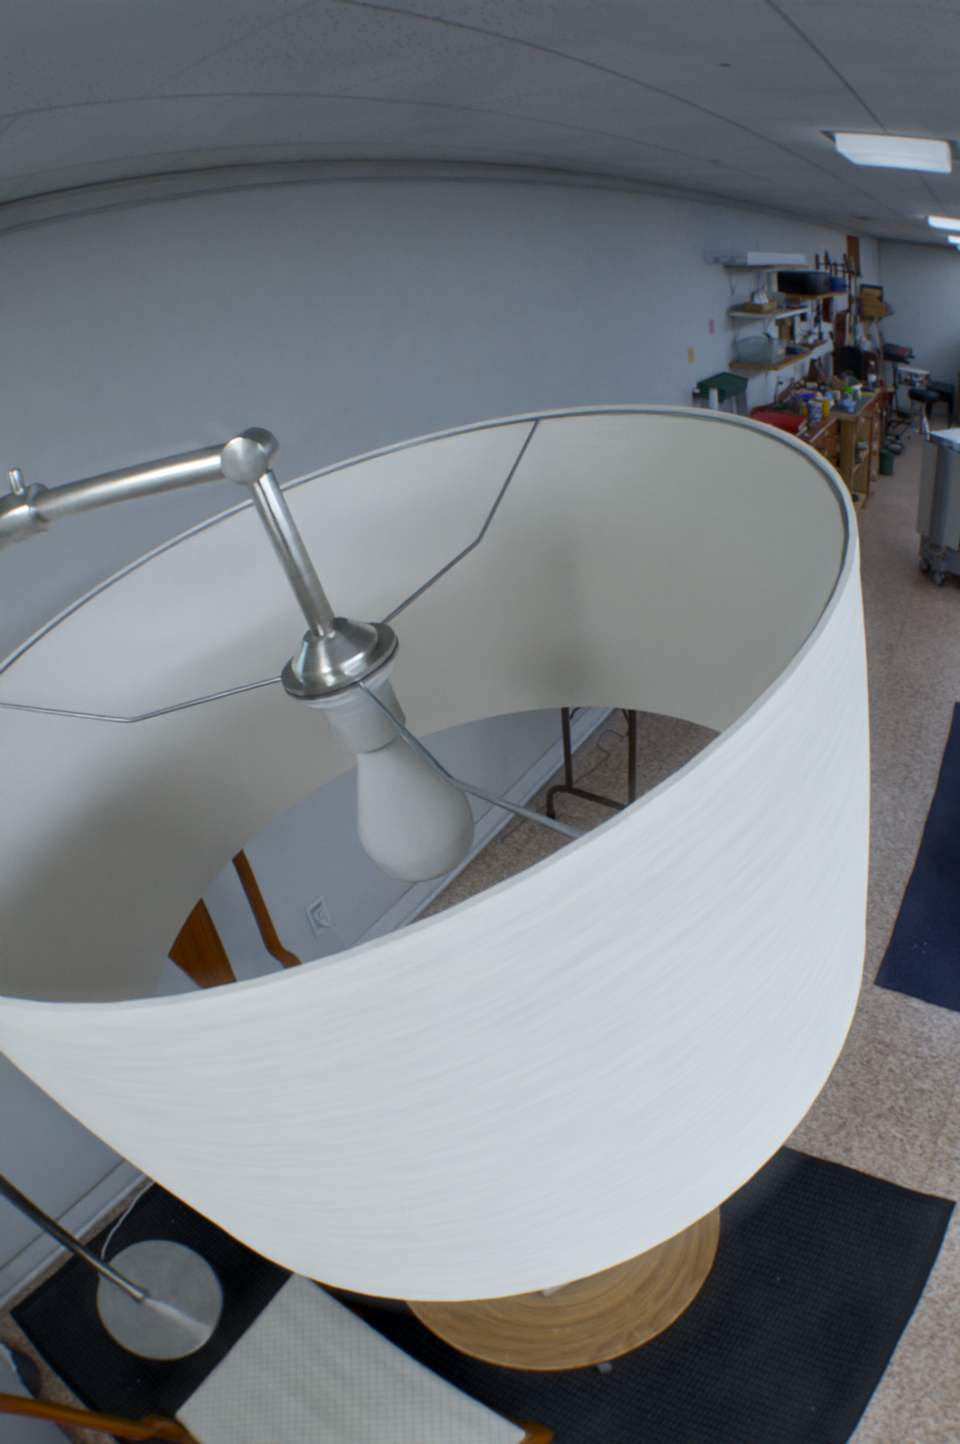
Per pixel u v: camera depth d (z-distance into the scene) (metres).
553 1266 0.277
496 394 2.178
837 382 4.687
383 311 1.729
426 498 0.593
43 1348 1.209
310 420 1.656
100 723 0.529
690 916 0.196
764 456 0.382
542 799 2.898
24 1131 1.384
